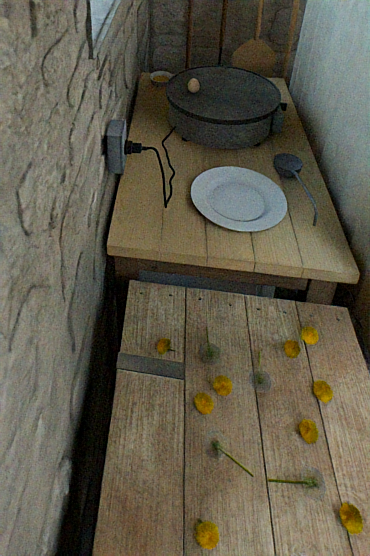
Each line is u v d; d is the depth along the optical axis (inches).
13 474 22.09
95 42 40.03
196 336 40.80
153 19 100.90
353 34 50.50
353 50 48.84
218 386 36.24
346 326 40.90
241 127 57.22
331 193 54.20
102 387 54.40
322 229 47.16
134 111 69.51
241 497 30.77
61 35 28.05
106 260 53.32
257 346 39.72
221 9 96.94
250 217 48.81
